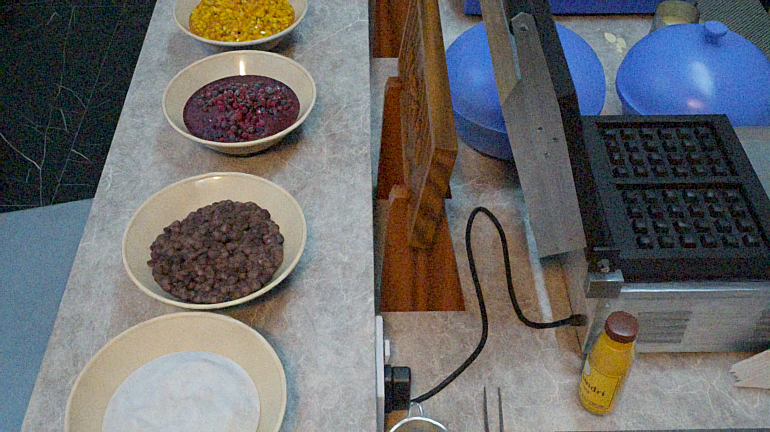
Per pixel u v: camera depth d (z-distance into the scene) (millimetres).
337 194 1096
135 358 848
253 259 939
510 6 762
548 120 826
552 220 923
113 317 951
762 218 1020
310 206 1080
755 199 1043
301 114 1123
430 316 1136
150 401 796
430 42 1000
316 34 1364
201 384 808
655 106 1253
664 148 1126
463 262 1205
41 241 1793
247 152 1102
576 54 1267
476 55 1269
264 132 1107
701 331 1045
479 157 1368
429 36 1009
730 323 1035
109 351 834
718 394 1050
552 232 945
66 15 3489
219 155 1150
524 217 1270
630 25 1650
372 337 933
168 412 788
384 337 1110
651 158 1106
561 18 1667
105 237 1040
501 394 1049
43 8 3527
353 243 1034
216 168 1131
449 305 1134
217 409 789
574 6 1636
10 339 1610
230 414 781
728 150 1110
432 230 946
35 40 3357
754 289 990
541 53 772
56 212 1856
